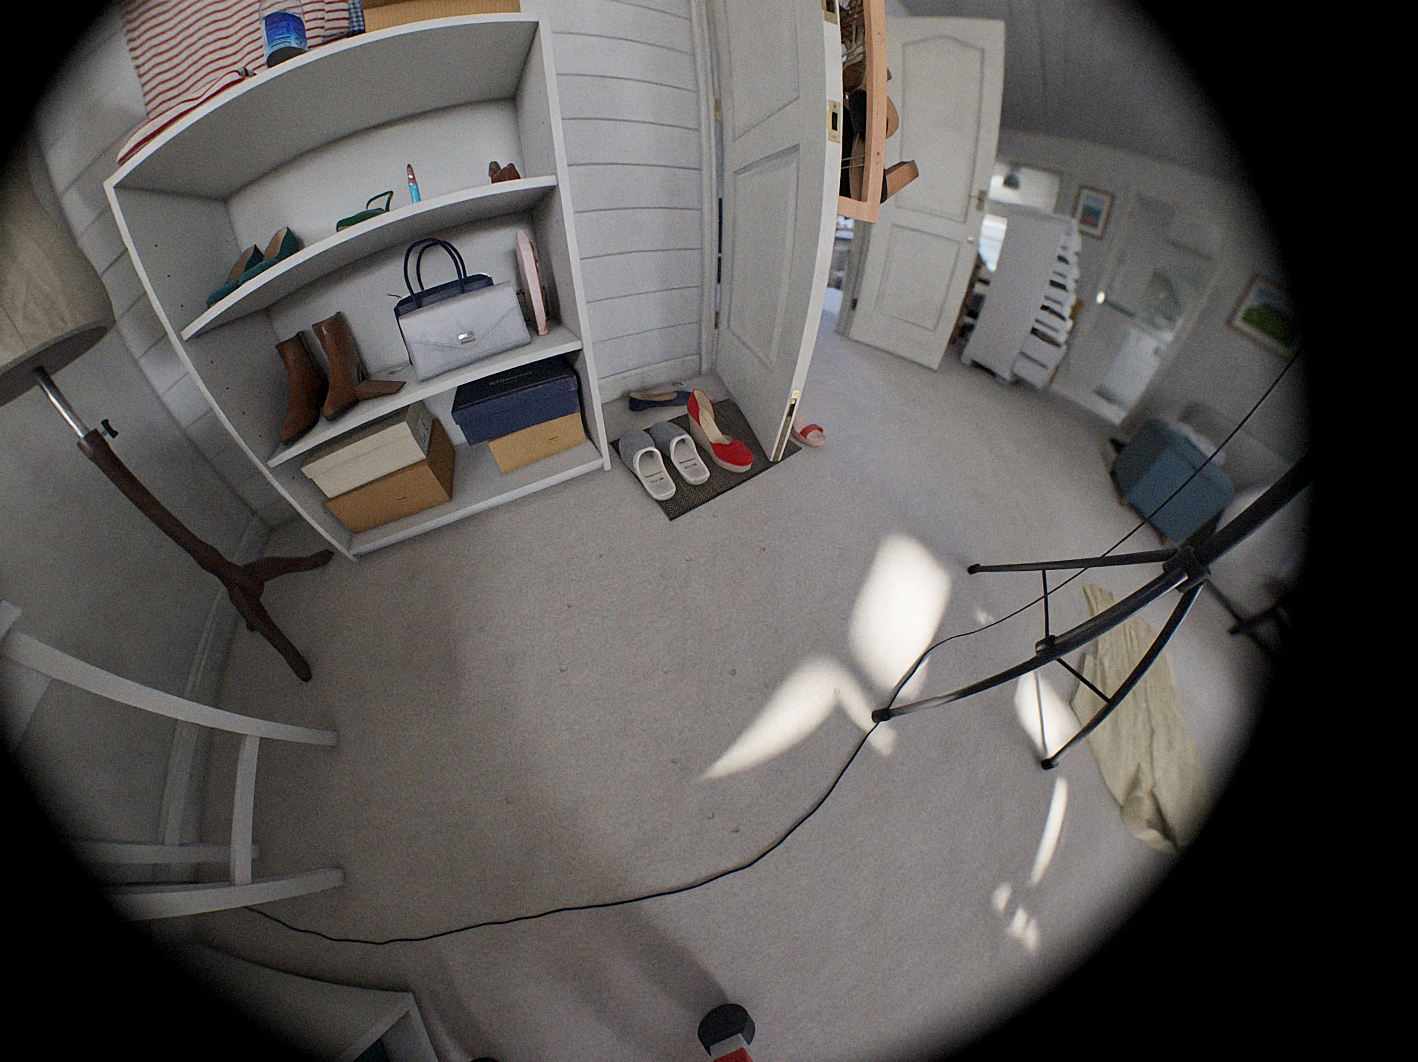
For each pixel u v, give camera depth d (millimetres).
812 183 351
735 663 414
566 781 286
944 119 424
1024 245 616
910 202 827
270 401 403
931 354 1172
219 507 461
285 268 240
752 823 211
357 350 580
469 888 127
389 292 547
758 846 181
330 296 470
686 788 270
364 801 195
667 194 719
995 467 620
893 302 1208
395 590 543
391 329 600
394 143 340
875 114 216
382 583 555
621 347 995
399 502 624
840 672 361
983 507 524
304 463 470
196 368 200
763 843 183
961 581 405
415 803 221
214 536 413
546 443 766
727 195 724
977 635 308
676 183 703
